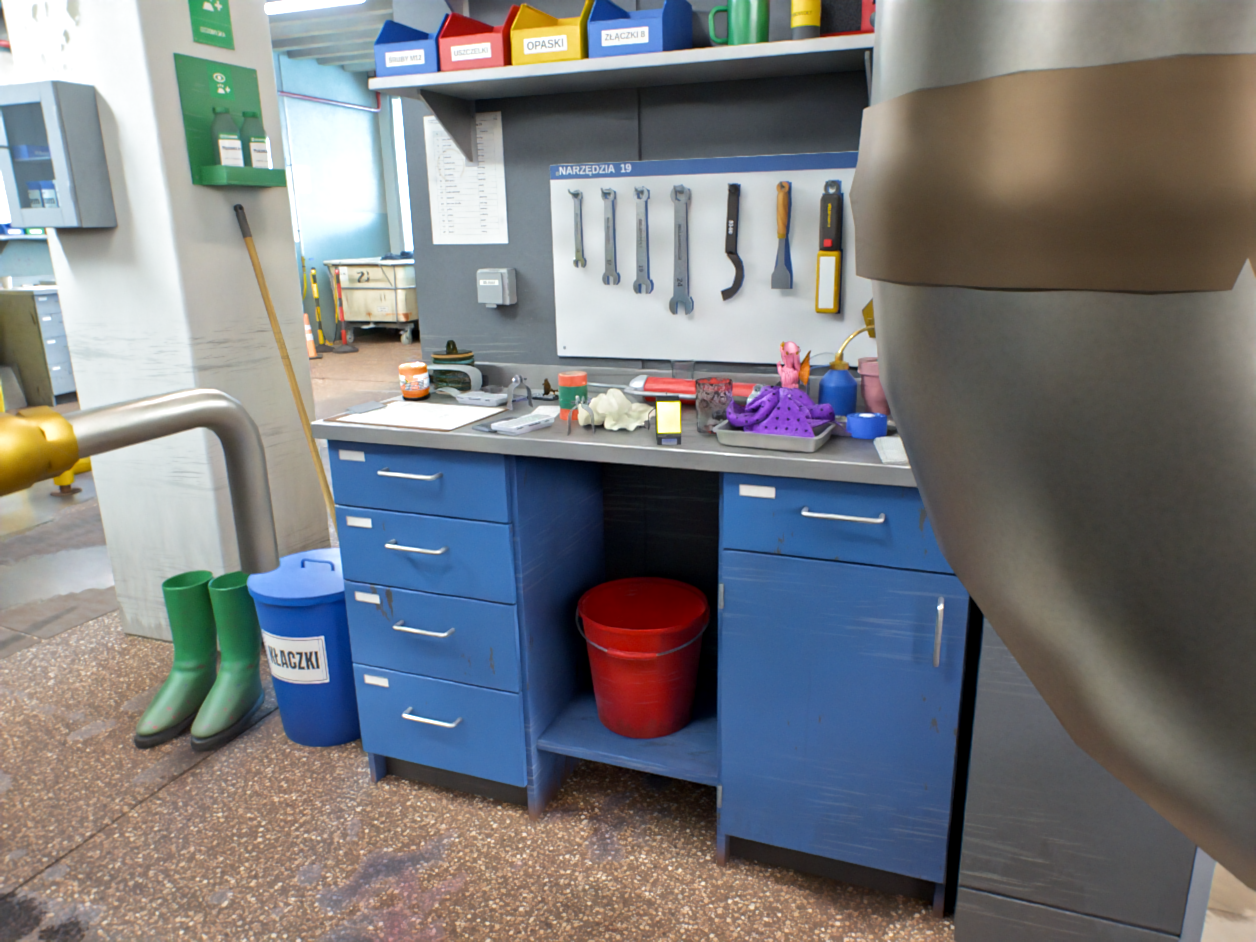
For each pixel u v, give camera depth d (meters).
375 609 1.955
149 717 2.301
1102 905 1.509
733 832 1.771
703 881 1.787
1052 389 0.090
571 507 2.023
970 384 0.096
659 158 1.945
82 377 2.693
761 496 1.563
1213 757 0.095
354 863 1.856
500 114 2.047
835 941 1.632
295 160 9.832
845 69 1.745
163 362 2.559
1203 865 1.431
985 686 1.482
